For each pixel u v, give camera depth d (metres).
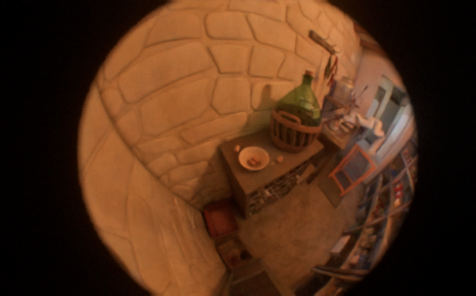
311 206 1.233
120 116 0.209
